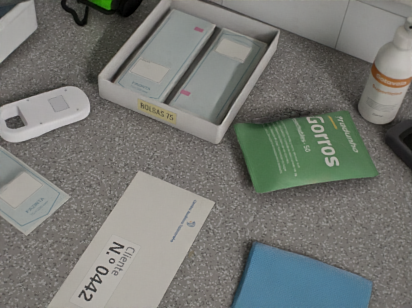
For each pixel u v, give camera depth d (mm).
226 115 921
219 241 841
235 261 825
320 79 1036
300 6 1055
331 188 906
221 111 956
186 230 846
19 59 1015
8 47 996
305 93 1015
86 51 1037
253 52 1040
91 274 799
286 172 880
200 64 1015
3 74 993
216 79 997
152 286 795
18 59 1015
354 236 861
